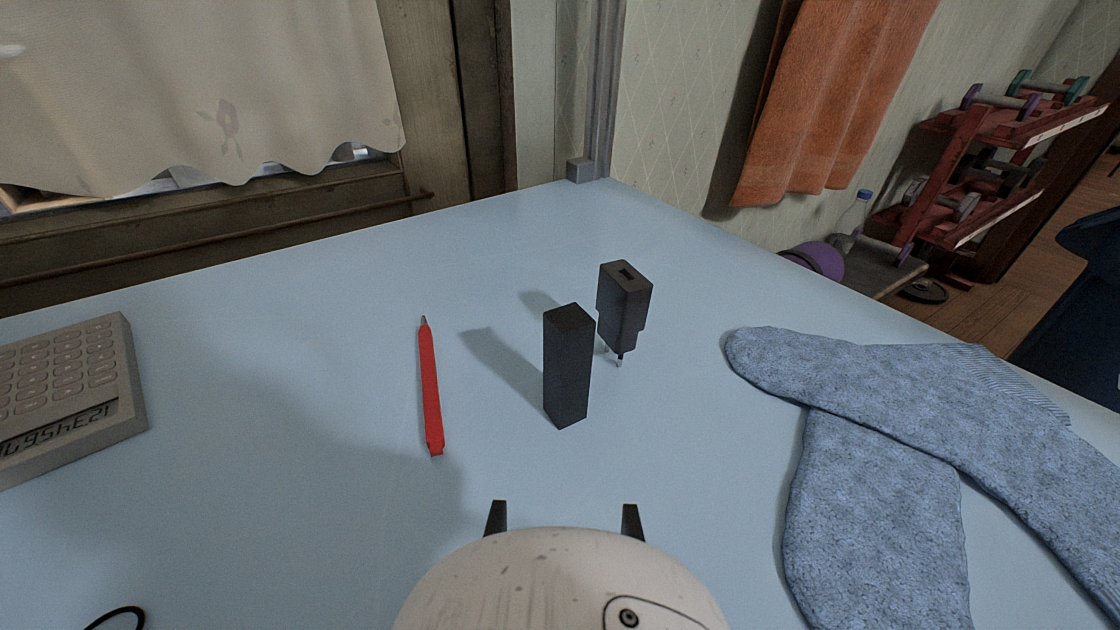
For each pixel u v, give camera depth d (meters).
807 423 0.273
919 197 1.317
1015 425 0.265
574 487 0.240
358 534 0.217
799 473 0.244
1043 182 1.755
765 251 0.455
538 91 0.583
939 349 0.327
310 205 0.541
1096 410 0.294
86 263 0.434
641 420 0.277
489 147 0.629
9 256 0.417
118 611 0.186
